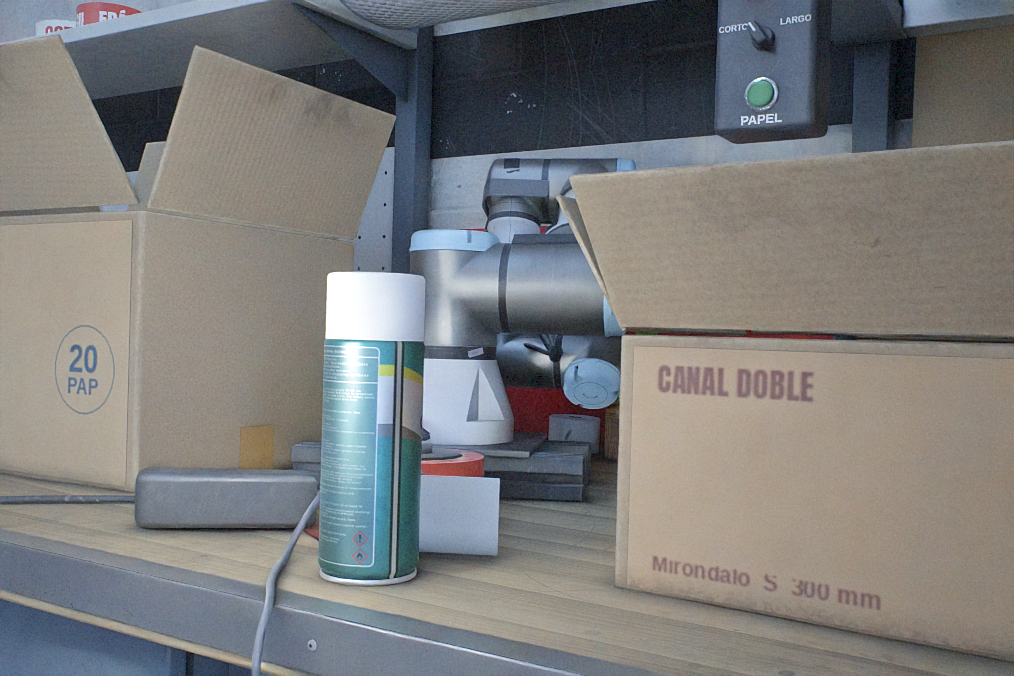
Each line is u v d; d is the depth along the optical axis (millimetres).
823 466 535
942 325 495
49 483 936
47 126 881
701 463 575
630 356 602
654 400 592
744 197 504
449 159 1530
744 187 500
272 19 1382
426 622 520
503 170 1173
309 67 1684
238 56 1576
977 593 491
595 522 819
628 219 548
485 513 674
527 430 1452
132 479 896
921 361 507
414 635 498
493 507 674
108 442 910
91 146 872
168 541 700
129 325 898
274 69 1648
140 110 1913
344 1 1247
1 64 861
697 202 519
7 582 677
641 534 597
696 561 576
